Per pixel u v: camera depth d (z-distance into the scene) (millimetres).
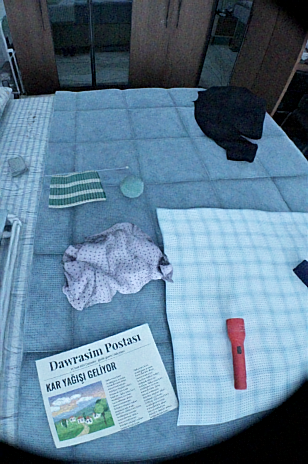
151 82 2775
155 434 428
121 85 2802
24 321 569
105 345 537
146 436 426
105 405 460
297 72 1580
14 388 495
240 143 1002
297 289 610
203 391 475
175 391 485
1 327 560
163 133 1060
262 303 591
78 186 840
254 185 863
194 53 2508
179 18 2200
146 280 623
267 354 512
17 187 880
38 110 1215
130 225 744
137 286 599
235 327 521
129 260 630
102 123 1105
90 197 813
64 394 470
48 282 638
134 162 948
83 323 582
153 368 508
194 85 2852
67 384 483
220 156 965
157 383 488
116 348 533
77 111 1189
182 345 535
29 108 1230
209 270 654
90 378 493
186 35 2344
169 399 467
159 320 581
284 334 539
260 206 799
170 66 2625
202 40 2390
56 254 700
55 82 2678
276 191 854
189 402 461
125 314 591
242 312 579
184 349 530
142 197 835
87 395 471
